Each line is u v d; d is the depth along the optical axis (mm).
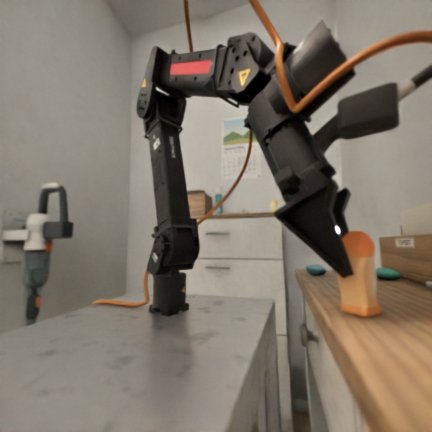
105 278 1744
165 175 449
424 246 432
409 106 800
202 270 1543
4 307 1141
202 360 256
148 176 2013
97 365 253
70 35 1555
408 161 808
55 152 1404
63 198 1130
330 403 333
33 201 1274
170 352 276
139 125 2087
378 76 1028
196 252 443
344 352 164
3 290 1138
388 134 941
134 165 2060
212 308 459
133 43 2186
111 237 1815
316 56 248
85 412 185
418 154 754
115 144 1902
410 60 797
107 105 1837
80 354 280
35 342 321
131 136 2098
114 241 1846
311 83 257
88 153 1634
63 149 1454
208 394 200
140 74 2135
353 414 220
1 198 1140
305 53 255
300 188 233
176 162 476
